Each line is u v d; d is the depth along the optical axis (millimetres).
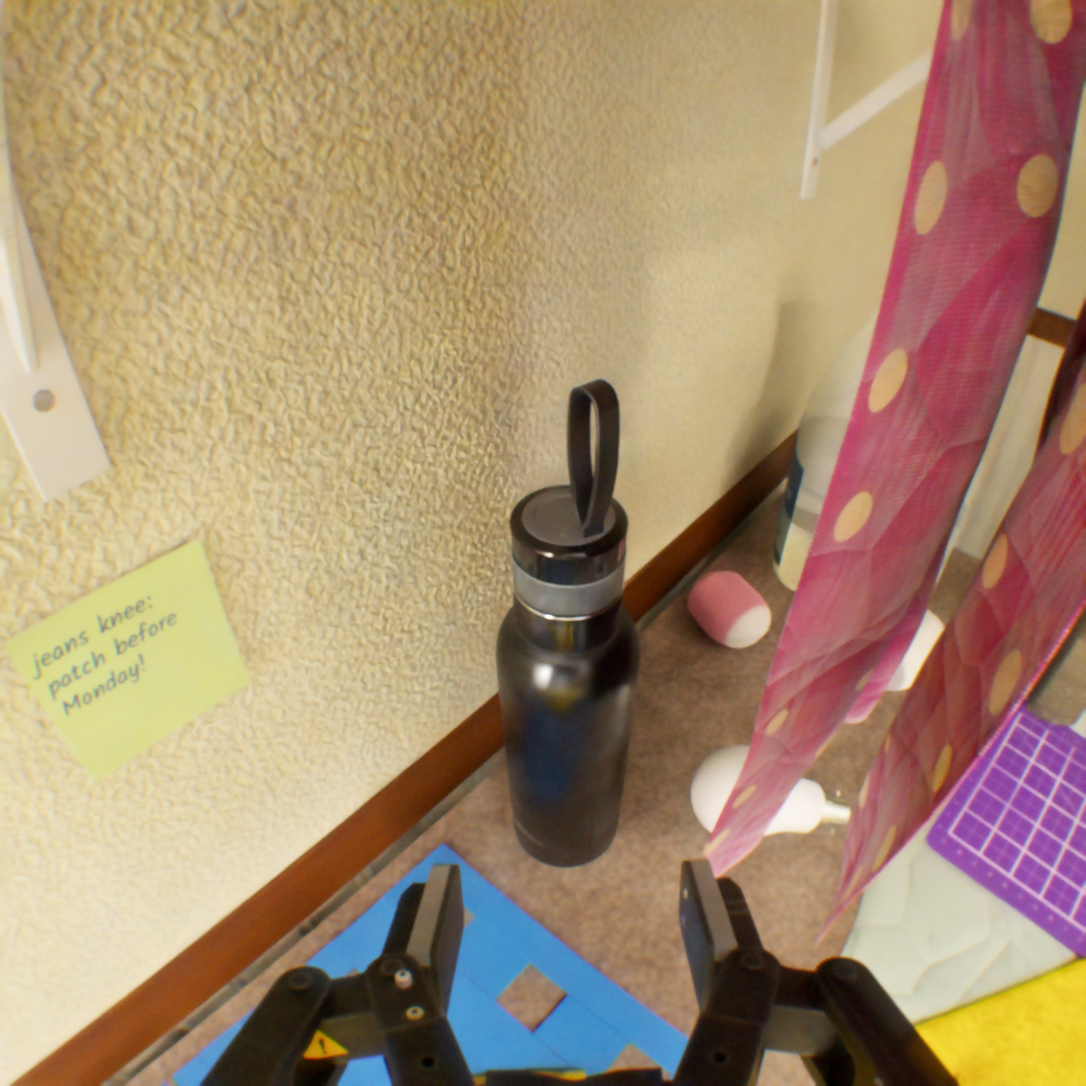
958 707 150
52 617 192
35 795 208
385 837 405
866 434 134
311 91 186
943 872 381
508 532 376
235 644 259
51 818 216
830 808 398
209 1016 341
